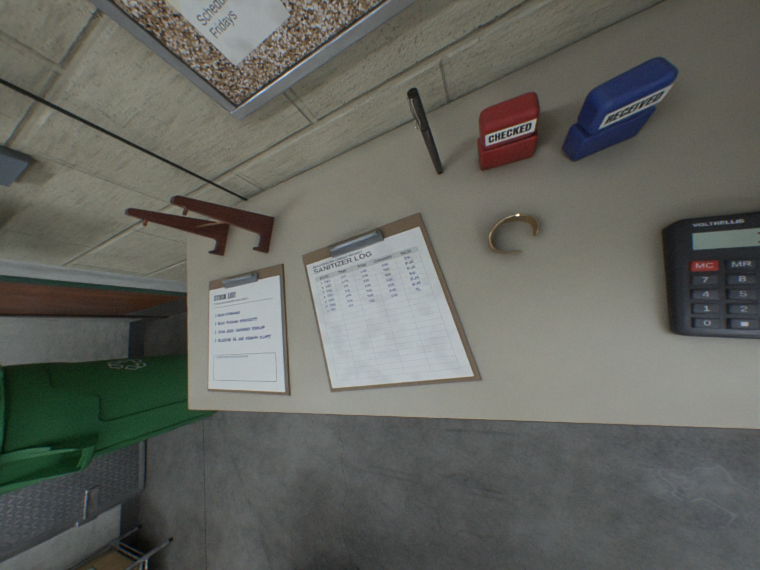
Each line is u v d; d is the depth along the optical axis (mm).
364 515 1094
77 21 241
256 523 1342
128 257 794
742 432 676
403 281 351
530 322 283
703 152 240
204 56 273
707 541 676
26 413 885
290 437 1322
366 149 418
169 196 518
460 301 319
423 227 352
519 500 865
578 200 279
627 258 254
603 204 269
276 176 494
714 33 248
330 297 402
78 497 1540
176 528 1616
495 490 899
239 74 294
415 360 329
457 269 326
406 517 1017
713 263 214
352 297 384
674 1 266
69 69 279
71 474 1540
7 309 1251
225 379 485
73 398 996
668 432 735
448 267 332
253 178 492
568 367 263
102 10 226
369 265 379
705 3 254
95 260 788
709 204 234
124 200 514
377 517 1068
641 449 754
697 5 257
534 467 859
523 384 278
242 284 496
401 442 1067
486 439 932
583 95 291
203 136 384
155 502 1748
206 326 542
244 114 342
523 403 276
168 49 263
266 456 1374
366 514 1090
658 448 739
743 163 228
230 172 468
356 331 373
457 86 351
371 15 252
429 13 266
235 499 1430
